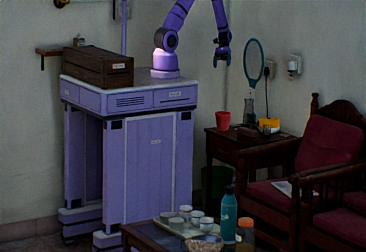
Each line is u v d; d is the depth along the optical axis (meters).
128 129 5.216
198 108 6.381
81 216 5.647
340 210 4.881
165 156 5.402
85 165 5.675
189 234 4.498
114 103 5.100
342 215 4.798
